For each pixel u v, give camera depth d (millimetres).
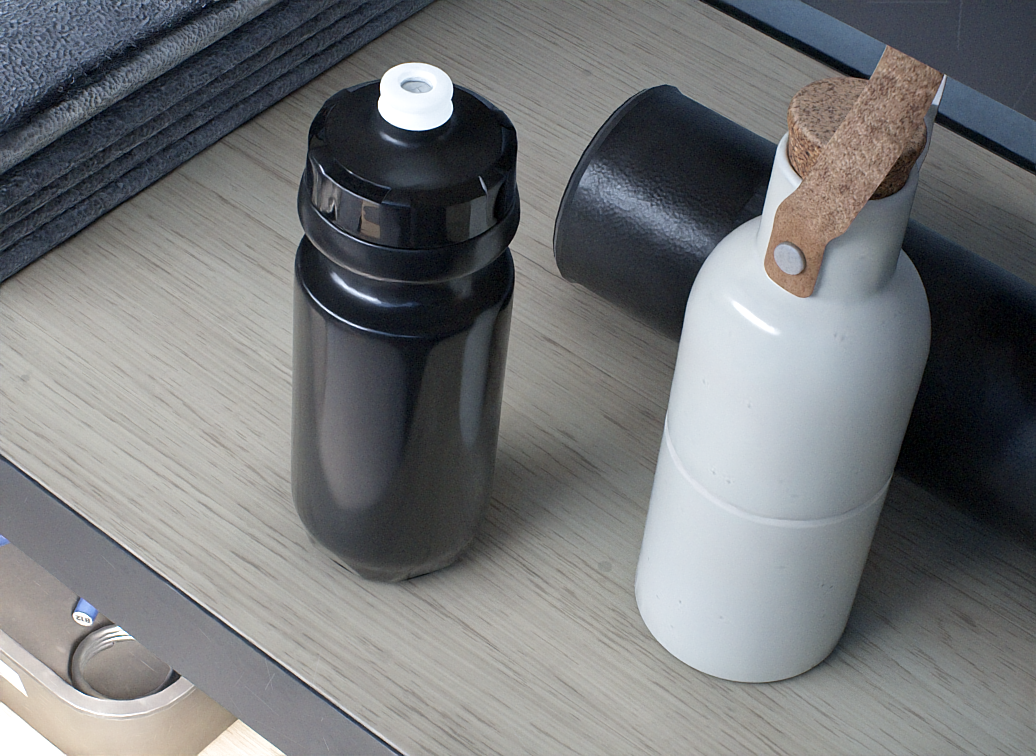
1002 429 752
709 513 693
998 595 783
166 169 910
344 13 966
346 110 660
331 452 713
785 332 639
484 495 750
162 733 1100
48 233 868
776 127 977
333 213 647
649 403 840
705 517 695
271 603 752
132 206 899
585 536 788
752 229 662
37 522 799
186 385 826
